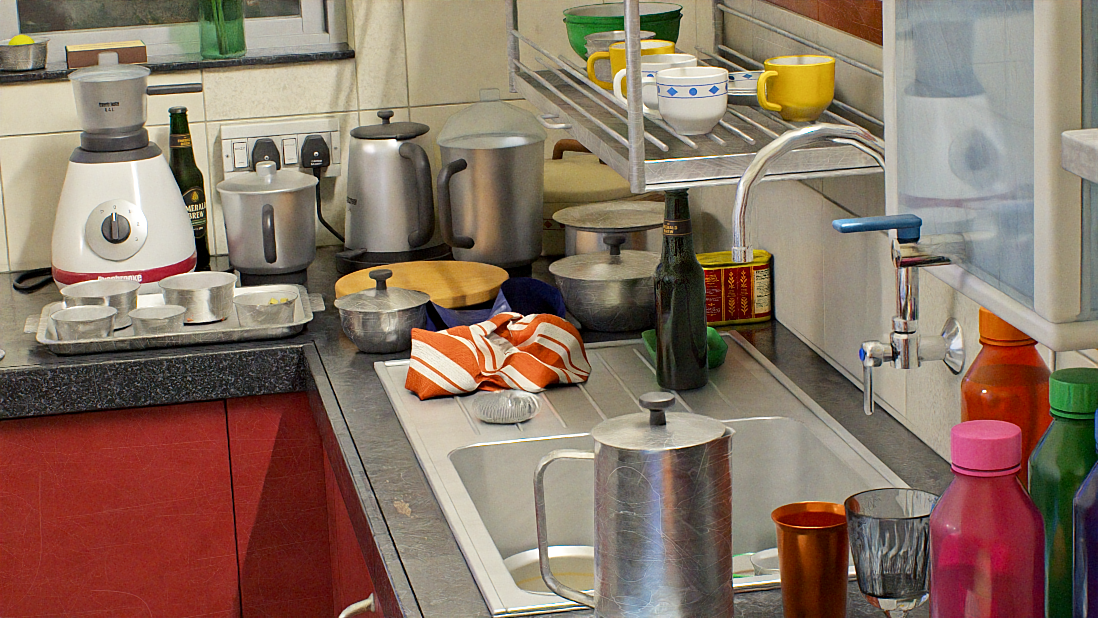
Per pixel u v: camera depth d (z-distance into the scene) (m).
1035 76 1.667
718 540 2.023
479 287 3.259
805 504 2.136
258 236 3.451
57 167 3.656
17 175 3.649
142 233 3.411
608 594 2.033
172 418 3.182
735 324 3.166
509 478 2.704
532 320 2.945
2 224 3.661
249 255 3.464
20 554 3.186
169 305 3.246
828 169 2.614
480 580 2.252
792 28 2.989
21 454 3.158
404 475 2.602
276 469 3.221
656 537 2.000
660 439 2.000
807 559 2.082
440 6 3.705
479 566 2.288
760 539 2.765
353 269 3.538
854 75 2.759
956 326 2.478
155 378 3.147
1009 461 1.717
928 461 2.565
